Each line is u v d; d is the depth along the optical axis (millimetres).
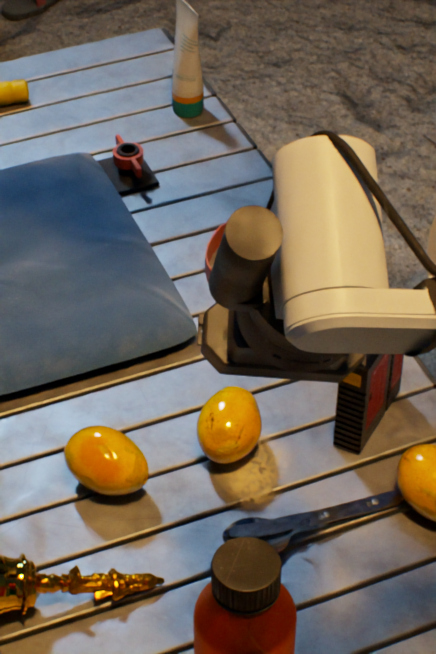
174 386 1382
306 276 824
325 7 3395
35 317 1414
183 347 1424
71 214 1538
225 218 1582
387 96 3096
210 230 1572
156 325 1408
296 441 1328
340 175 837
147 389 1379
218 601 958
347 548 1232
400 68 3185
